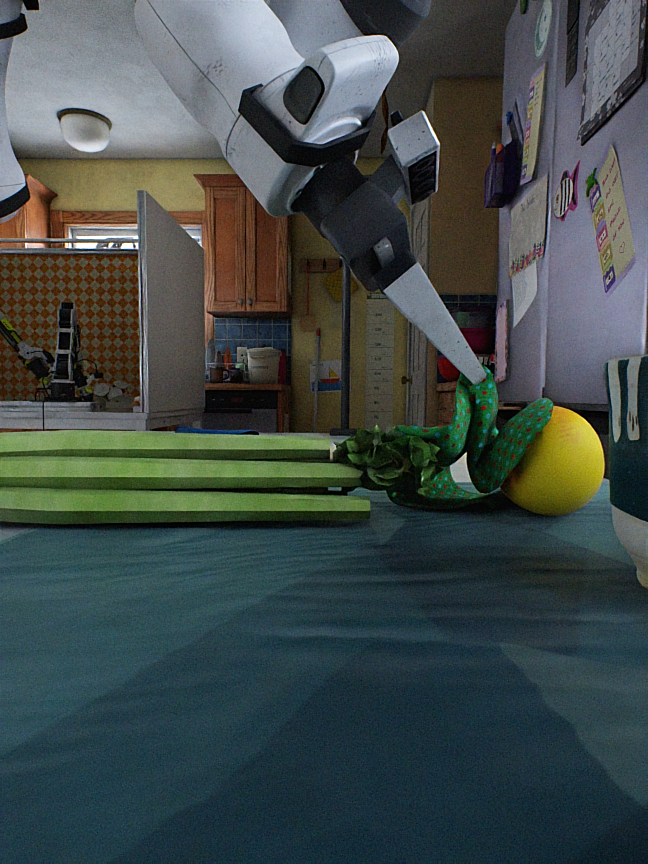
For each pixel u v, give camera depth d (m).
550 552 0.312
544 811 0.118
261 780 0.126
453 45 2.646
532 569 0.281
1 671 0.175
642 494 0.236
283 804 0.119
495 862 0.105
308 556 0.299
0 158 0.695
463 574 0.272
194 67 0.385
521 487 0.386
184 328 2.876
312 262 3.933
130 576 0.265
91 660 0.182
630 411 0.241
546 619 0.218
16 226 3.688
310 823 0.114
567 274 1.069
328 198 0.392
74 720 0.149
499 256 1.543
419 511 0.418
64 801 0.120
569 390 1.052
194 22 0.377
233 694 0.162
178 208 3.960
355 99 0.365
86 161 3.963
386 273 0.391
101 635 0.201
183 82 0.397
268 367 3.450
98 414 2.381
